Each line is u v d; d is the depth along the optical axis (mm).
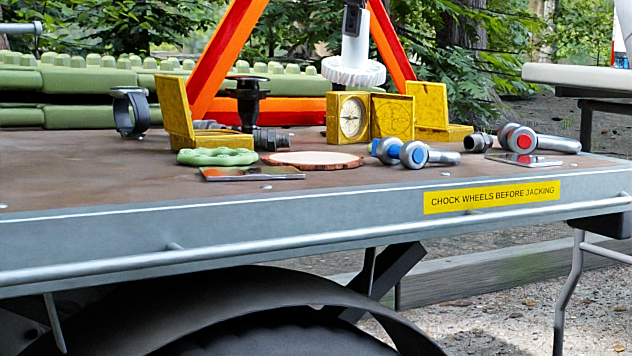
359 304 802
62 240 594
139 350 657
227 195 711
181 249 629
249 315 788
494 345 2060
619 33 1485
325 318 847
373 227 752
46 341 713
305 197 729
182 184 748
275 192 734
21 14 2943
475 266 2452
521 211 883
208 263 676
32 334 1366
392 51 1319
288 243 688
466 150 1110
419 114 1228
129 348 661
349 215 765
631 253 3001
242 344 736
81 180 735
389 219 799
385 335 2070
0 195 650
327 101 1100
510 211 873
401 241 815
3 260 570
